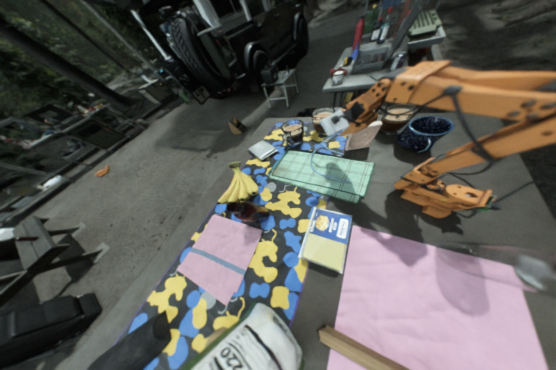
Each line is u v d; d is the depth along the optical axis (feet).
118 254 4.951
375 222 0.936
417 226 0.864
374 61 3.538
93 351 0.911
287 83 10.401
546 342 0.541
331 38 14.690
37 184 10.300
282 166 1.416
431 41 4.580
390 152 1.229
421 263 0.759
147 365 0.800
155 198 6.299
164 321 0.884
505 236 0.740
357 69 3.495
